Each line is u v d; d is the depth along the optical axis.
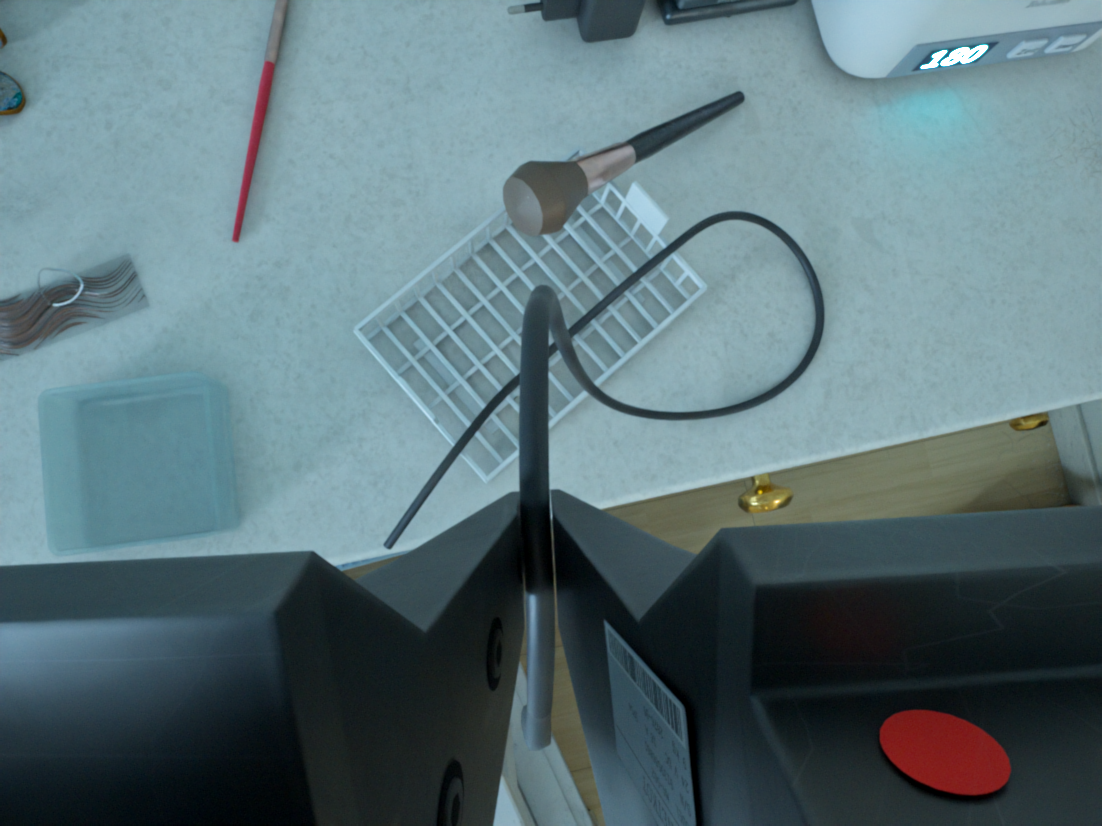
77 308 0.334
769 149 0.376
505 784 0.344
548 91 0.369
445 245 0.355
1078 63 0.398
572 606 0.087
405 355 0.342
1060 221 0.386
